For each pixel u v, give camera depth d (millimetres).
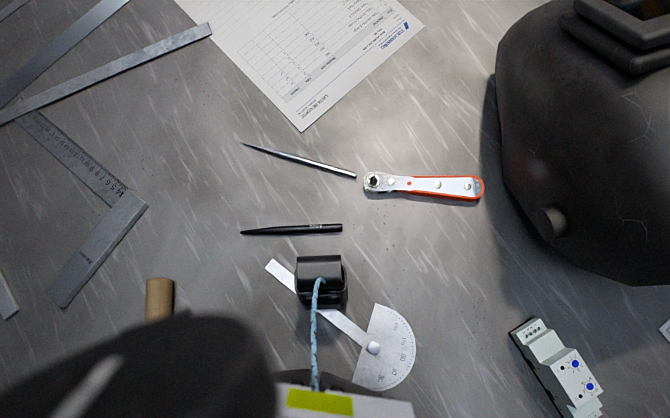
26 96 600
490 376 490
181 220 549
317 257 413
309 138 560
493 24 575
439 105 557
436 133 550
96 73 595
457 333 501
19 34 622
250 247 537
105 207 559
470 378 491
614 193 339
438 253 521
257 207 546
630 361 482
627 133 327
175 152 568
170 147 570
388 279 518
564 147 370
